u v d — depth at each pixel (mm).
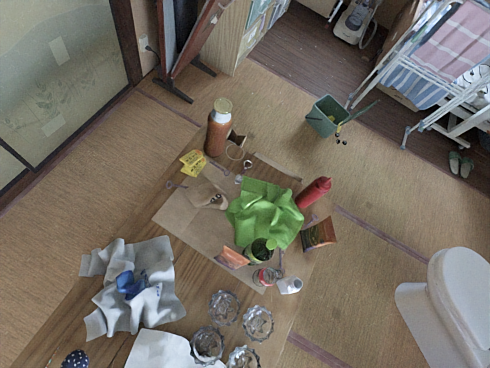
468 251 1329
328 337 1451
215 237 825
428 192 2030
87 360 616
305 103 2123
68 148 1555
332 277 1593
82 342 653
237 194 900
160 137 1715
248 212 881
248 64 2157
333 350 1430
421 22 1960
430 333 1441
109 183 1525
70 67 1291
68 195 1450
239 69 2113
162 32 1472
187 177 884
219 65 2024
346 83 2328
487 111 1937
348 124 2133
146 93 1826
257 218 878
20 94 1134
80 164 1532
